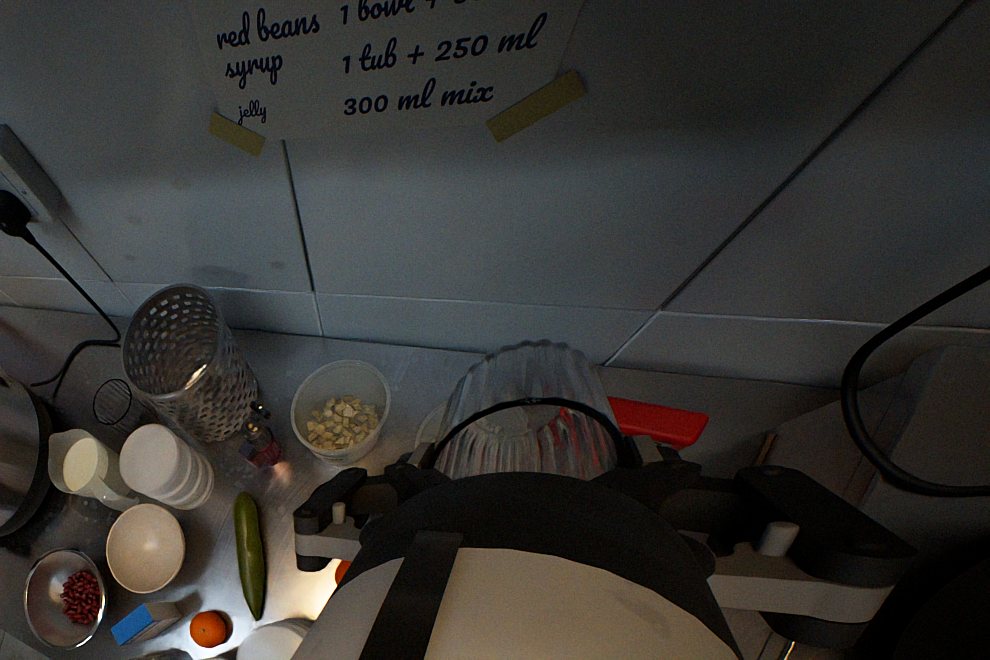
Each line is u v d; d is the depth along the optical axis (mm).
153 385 588
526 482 97
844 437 323
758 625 333
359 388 521
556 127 264
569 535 78
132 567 665
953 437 276
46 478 746
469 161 300
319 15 248
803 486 117
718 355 392
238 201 405
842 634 98
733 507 131
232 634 615
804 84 213
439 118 279
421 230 368
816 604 99
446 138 291
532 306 410
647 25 211
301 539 171
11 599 813
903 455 285
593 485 95
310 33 258
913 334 314
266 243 446
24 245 614
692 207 282
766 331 352
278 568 590
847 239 270
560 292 383
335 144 320
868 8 185
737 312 344
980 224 242
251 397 586
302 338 588
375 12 239
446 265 396
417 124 287
